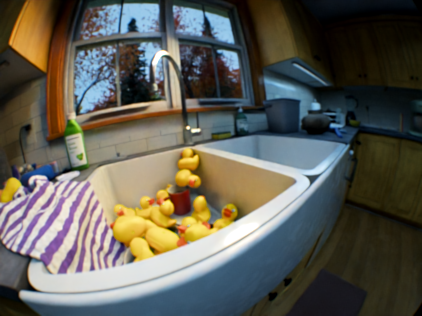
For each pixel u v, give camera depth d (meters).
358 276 0.368
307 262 0.545
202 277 0.086
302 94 1.260
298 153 0.579
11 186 0.136
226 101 0.885
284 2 0.532
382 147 0.662
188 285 0.081
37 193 0.130
